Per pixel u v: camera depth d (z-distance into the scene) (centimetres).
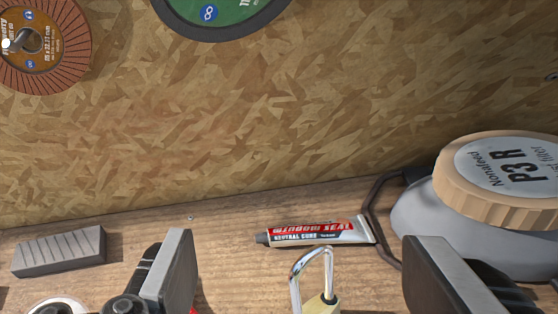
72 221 58.1
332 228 38.4
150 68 36.7
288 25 31.7
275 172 44.8
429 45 31.4
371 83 34.5
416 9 29.5
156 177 48.6
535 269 29.5
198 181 48.0
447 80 33.4
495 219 28.8
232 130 41.0
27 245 55.0
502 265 30.2
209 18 27.7
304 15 30.9
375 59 32.8
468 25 29.9
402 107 35.9
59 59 32.5
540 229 27.9
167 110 40.3
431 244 8.6
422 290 8.4
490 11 29.0
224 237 44.8
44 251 52.6
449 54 31.7
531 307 7.0
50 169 50.5
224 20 27.6
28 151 48.4
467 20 29.6
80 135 44.9
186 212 50.0
